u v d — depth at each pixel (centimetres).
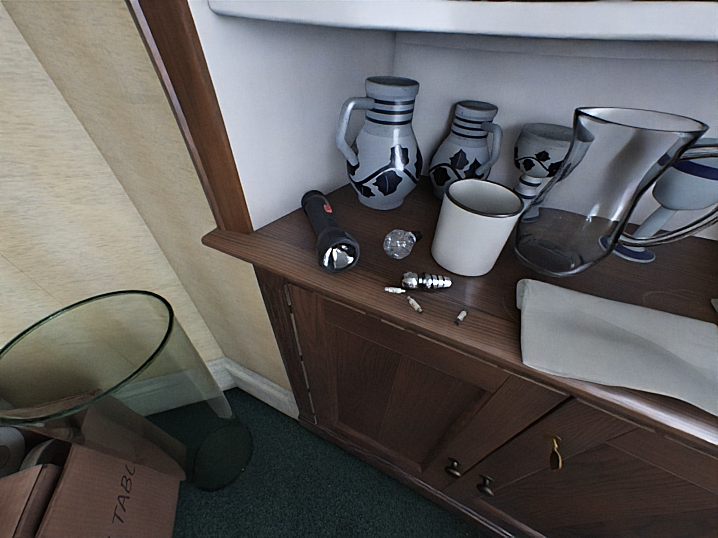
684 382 25.7
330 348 53.2
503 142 50.6
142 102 35.8
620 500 43.7
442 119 52.5
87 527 52.5
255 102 33.9
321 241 34.5
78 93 40.1
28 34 36.9
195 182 41.6
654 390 24.8
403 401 55.4
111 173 50.0
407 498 85.0
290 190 44.9
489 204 38.5
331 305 42.6
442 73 48.1
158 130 37.8
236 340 79.6
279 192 43.3
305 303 45.5
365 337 44.2
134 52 31.4
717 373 28.1
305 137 42.3
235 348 84.8
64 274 58.9
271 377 87.5
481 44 42.8
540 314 30.7
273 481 86.4
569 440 38.0
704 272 40.8
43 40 36.5
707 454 29.5
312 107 40.8
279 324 54.9
